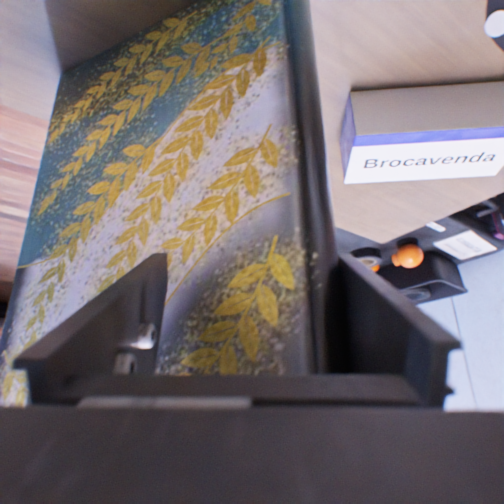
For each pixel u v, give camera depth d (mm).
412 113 240
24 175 1602
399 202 374
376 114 241
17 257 2334
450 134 236
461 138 240
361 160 258
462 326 777
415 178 277
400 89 247
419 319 72
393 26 211
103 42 216
